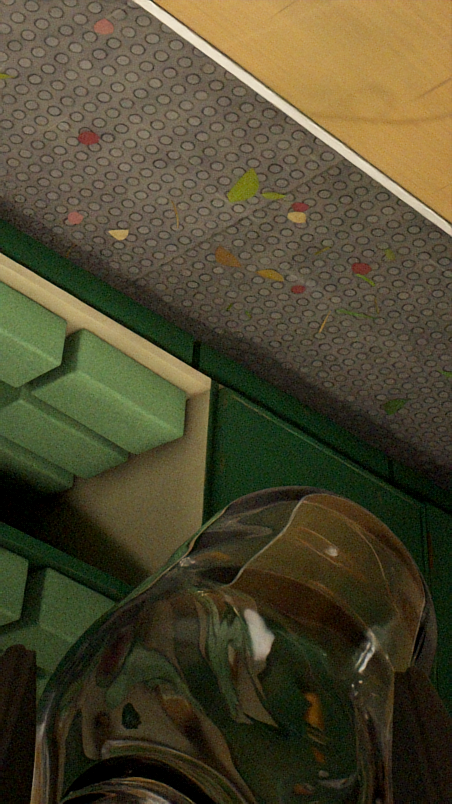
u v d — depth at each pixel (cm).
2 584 158.1
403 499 214.0
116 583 168.0
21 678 12.2
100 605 166.6
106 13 161.0
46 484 209.4
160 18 38.1
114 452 200.1
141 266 197.6
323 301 198.8
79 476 206.4
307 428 217.4
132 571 188.5
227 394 196.6
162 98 170.8
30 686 12.4
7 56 168.4
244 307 202.2
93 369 186.7
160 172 181.5
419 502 216.1
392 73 38.5
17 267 183.0
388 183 42.1
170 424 193.0
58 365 183.8
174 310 204.9
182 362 196.7
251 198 183.3
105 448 199.3
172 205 186.3
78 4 160.5
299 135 172.9
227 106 170.5
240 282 197.7
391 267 191.0
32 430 197.5
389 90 39.0
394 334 203.0
